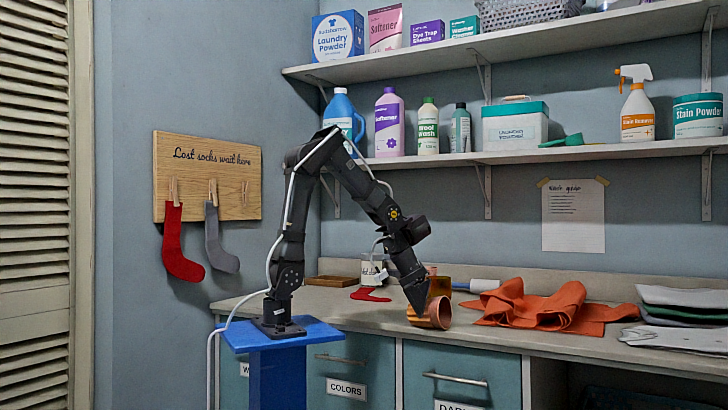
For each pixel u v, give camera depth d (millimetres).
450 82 1899
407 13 1985
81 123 1382
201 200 1579
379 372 1353
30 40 1320
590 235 1664
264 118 1864
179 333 1524
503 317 1322
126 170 1375
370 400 1366
